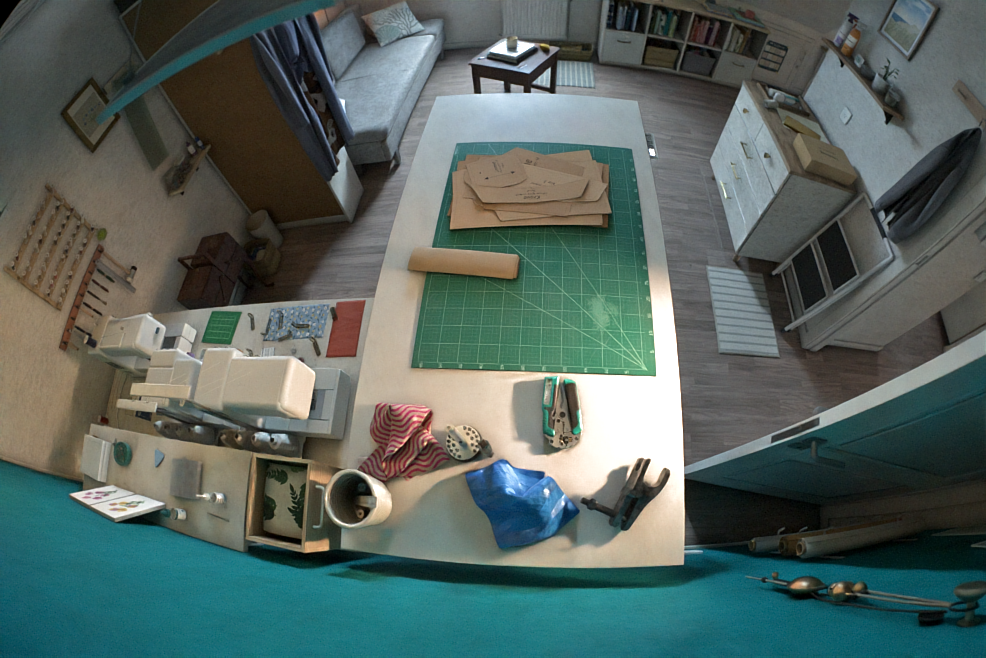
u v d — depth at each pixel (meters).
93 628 0.149
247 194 1.917
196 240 1.649
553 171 1.146
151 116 0.983
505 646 0.433
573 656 0.403
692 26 2.428
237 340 1.191
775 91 1.631
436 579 0.864
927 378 0.502
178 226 1.475
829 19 1.946
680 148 2.603
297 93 1.325
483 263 1.034
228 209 1.874
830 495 1.591
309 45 1.246
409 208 1.120
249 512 0.749
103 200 0.895
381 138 2.099
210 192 1.667
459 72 2.886
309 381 0.937
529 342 0.993
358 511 0.809
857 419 0.730
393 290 1.034
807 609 0.490
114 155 0.864
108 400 1.125
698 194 2.459
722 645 0.402
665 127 2.677
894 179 1.206
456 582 0.851
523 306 1.021
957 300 2.007
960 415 0.549
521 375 0.971
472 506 0.880
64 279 0.773
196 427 0.973
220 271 1.693
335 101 1.639
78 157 0.644
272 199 2.009
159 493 0.767
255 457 0.787
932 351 2.192
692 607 0.618
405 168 2.479
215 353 0.852
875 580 0.564
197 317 1.219
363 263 2.237
